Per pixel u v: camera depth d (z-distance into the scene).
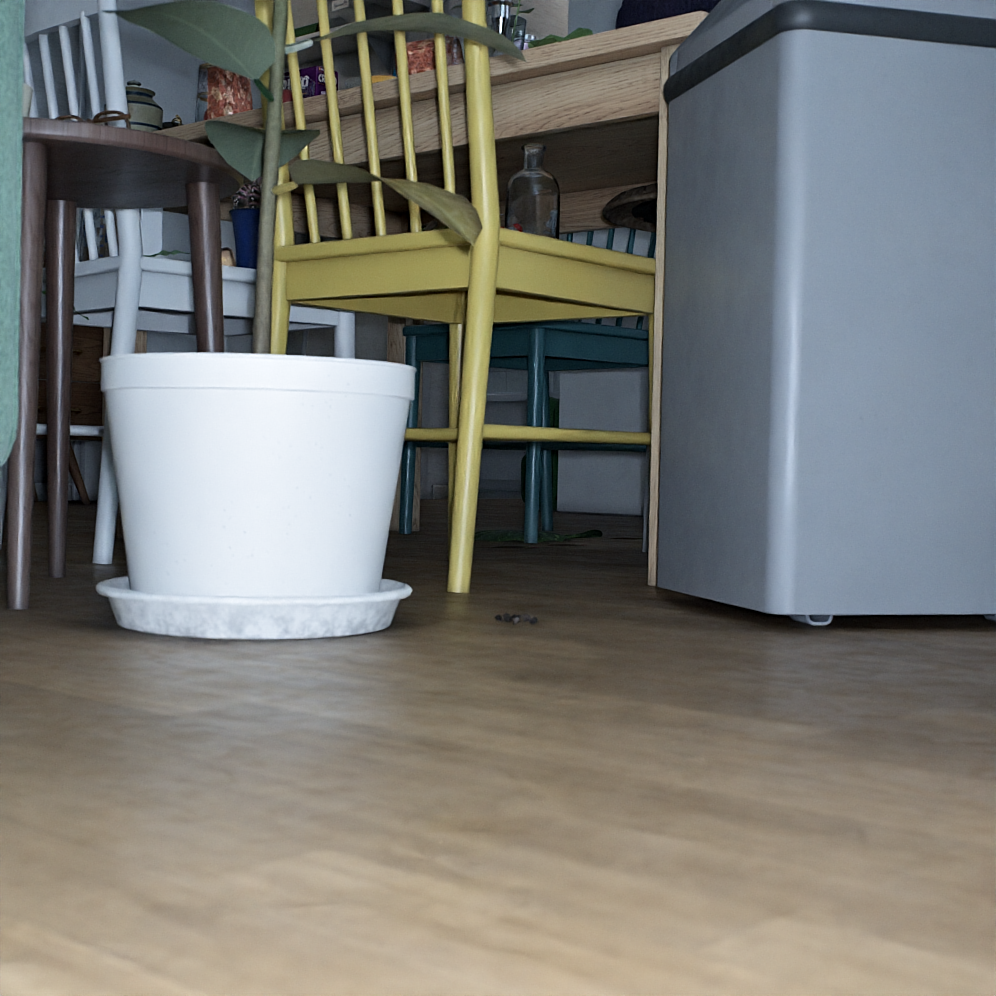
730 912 0.547
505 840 0.644
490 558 2.532
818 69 1.501
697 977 0.477
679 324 1.766
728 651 1.324
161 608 1.336
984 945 0.516
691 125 1.739
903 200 1.528
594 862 0.612
